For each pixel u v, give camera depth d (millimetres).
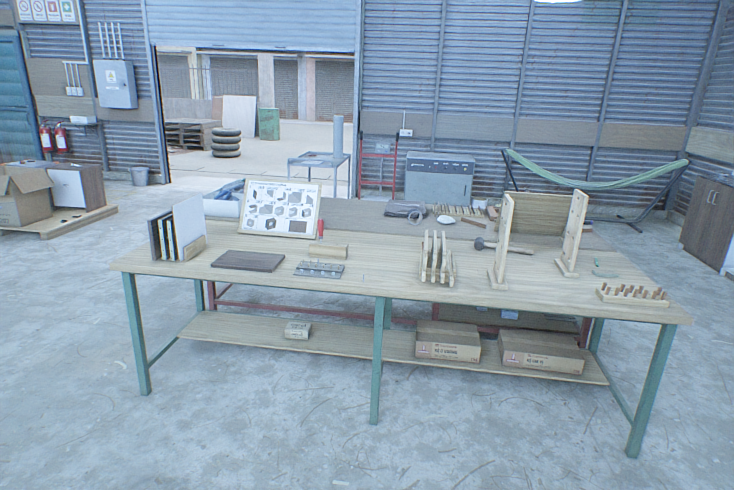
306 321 2832
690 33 5602
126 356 2708
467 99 6203
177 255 2137
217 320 2800
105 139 7119
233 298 3480
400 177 6669
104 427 2157
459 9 5836
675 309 1871
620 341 3103
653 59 5734
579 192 2104
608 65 5834
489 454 2094
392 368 2701
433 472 1983
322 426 2221
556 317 3016
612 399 2508
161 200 6139
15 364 2591
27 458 1967
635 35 5668
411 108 6323
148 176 7120
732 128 5214
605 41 5738
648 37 5657
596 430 2271
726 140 5151
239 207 2850
